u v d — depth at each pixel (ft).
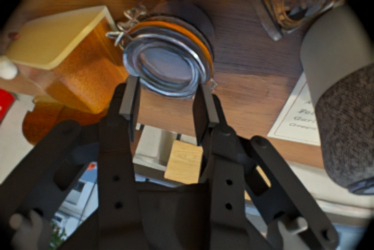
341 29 0.360
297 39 0.513
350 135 0.306
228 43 0.602
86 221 0.177
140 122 1.427
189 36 0.403
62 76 0.516
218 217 0.182
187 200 0.209
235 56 0.642
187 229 0.187
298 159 1.247
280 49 0.562
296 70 0.614
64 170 0.263
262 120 0.951
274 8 0.324
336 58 0.363
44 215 0.209
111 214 0.165
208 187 0.228
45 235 0.180
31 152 0.204
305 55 0.488
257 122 0.981
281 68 0.628
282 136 1.028
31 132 0.724
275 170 0.258
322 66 0.403
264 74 0.676
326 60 0.391
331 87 0.368
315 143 0.991
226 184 0.210
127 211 0.170
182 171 2.463
